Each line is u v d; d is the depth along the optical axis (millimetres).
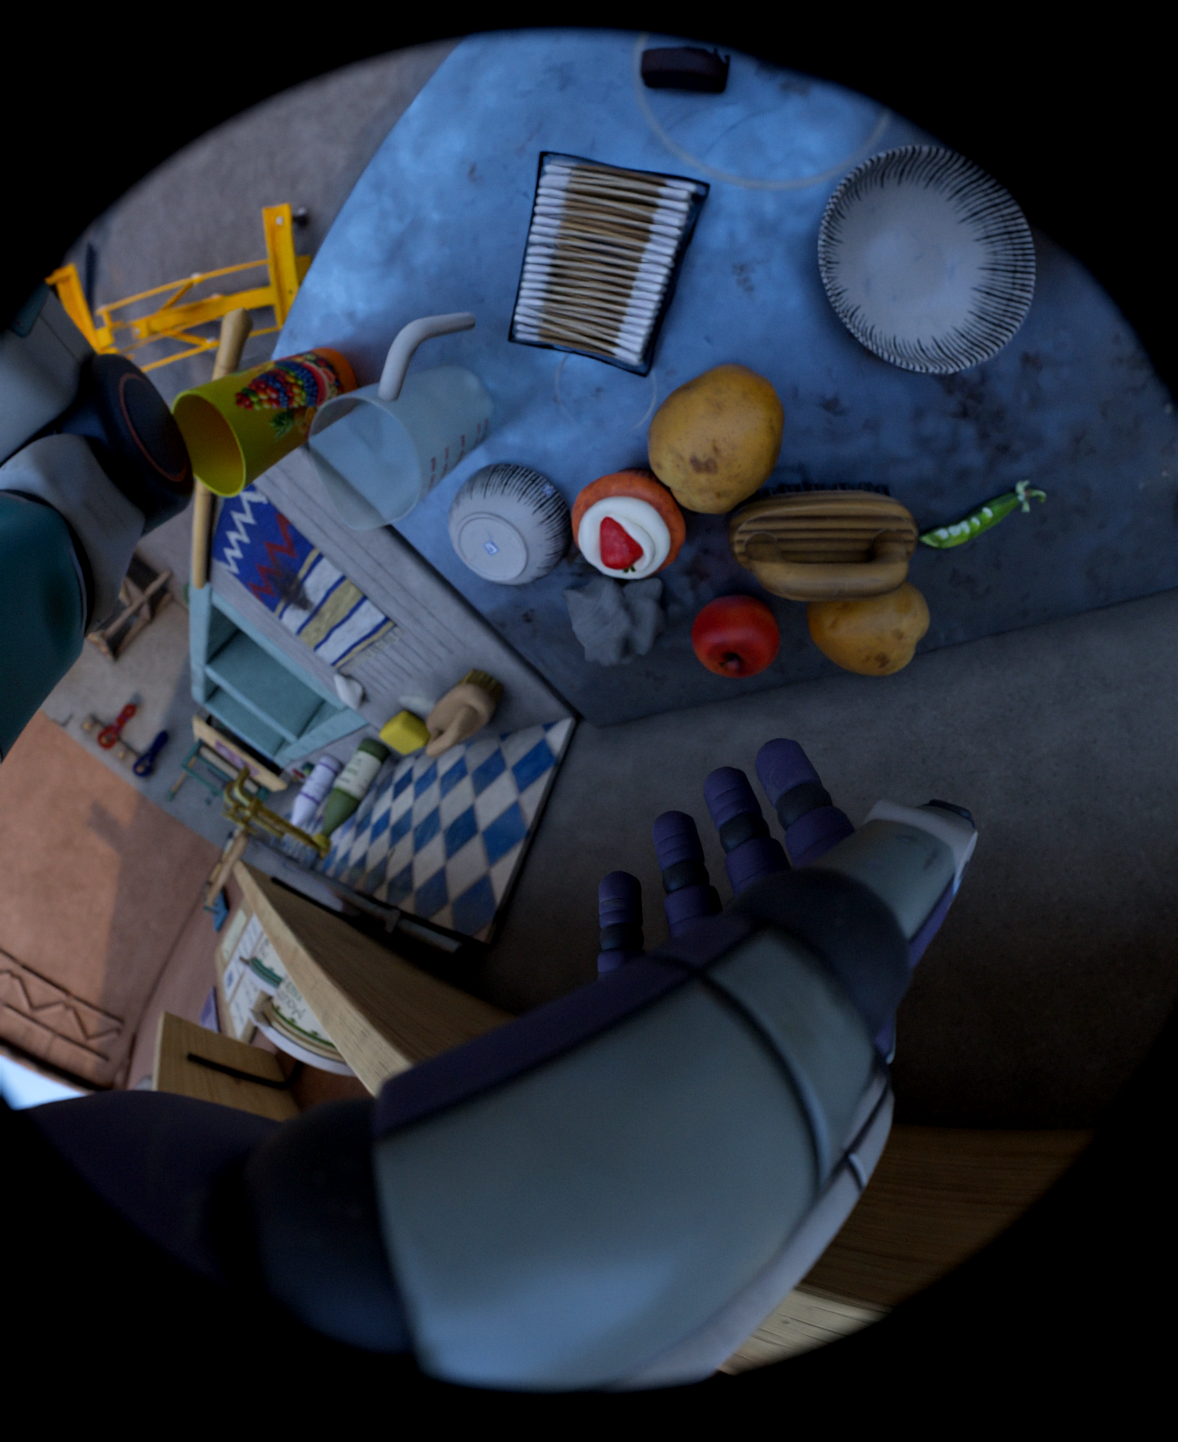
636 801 418
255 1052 471
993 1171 51
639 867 364
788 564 200
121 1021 1603
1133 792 123
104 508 101
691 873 109
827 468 218
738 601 297
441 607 475
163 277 669
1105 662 166
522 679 536
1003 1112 93
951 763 230
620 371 215
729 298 161
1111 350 76
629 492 231
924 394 157
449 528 315
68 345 69
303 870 834
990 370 127
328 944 266
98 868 1819
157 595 2425
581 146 109
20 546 57
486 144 112
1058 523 162
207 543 489
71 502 81
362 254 173
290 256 607
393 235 162
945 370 120
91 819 1855
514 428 266
